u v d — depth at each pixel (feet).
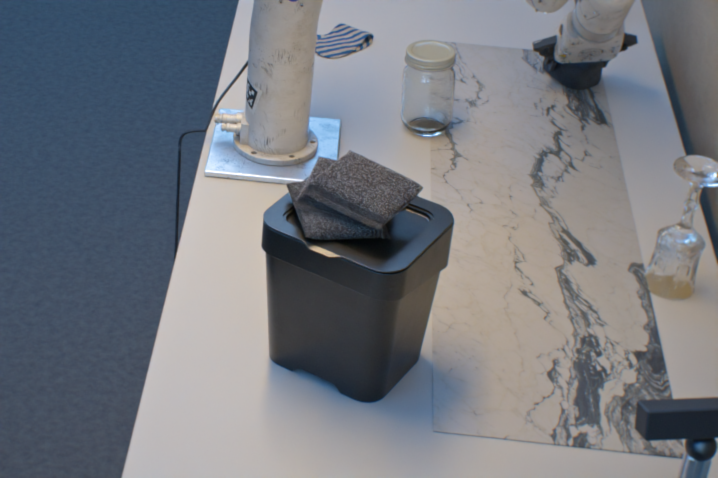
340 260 5.434
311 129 7.448
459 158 7.341
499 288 6.432
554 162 7.358
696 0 8.618
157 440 5.510
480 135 7.545
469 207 6.967
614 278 6.543
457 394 5.817
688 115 8.496
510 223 6.871
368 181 5.578
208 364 5.899
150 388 5.757
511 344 6.104
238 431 5.576
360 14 8.677
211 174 7.070
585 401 5.824
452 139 7.495
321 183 5.533
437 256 5.627
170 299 6.247
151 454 5.445
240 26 8.458
